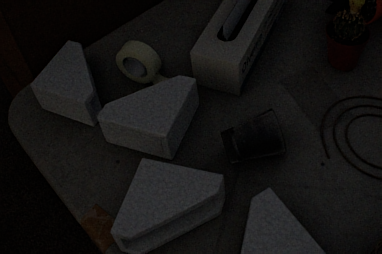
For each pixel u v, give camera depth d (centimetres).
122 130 49.7
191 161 50.4
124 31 65.2
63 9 65.6
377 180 46.2
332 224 44.0
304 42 59.9
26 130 55.9
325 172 47.6
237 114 53.7
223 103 54.9
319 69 56.6
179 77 51.9
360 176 46.8
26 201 138.3
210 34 54.4
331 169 47.7
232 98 55.2
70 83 53.4
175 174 44.1
